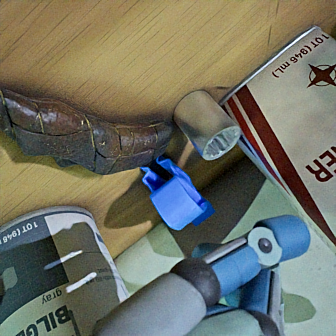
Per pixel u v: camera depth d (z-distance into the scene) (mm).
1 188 229
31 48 165
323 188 225
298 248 120
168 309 90
